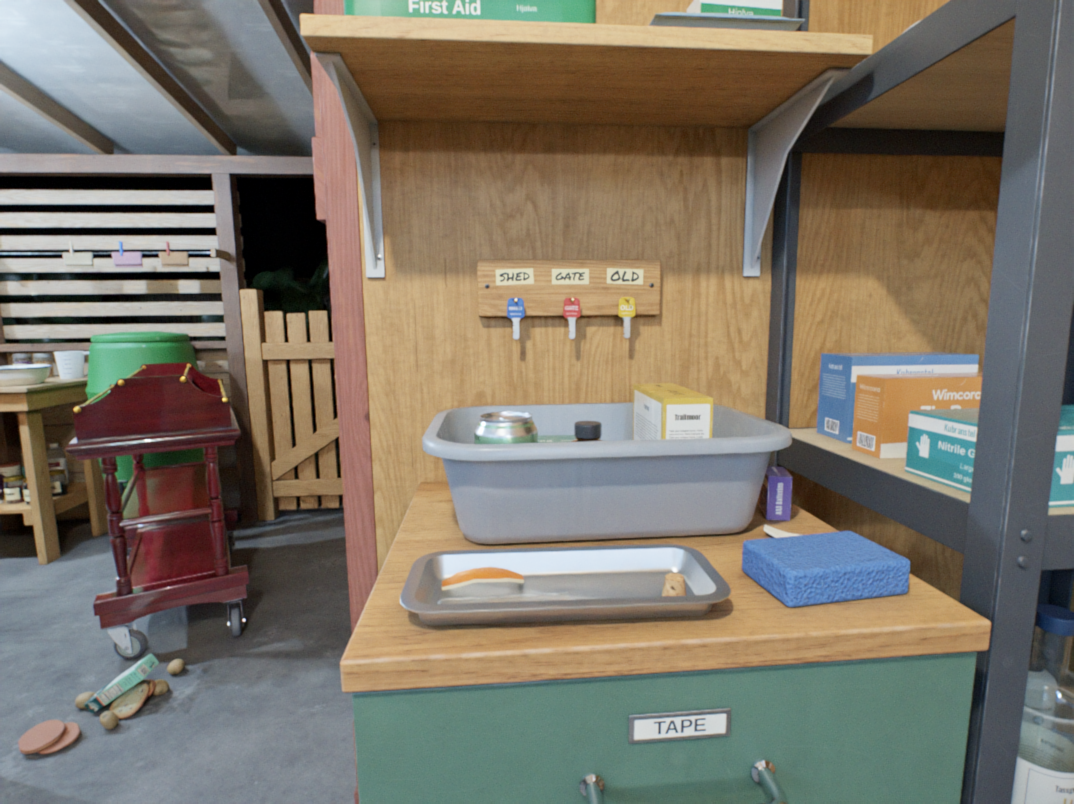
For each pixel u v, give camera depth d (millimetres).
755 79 615
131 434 1858
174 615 2215
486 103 676
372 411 784
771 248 802
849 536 502
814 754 421
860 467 625
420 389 786
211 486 1989
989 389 454
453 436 710
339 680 1801
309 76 2340
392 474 799
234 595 2059
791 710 414
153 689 1707
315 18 511
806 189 795
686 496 560
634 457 540
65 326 3132
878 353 768
